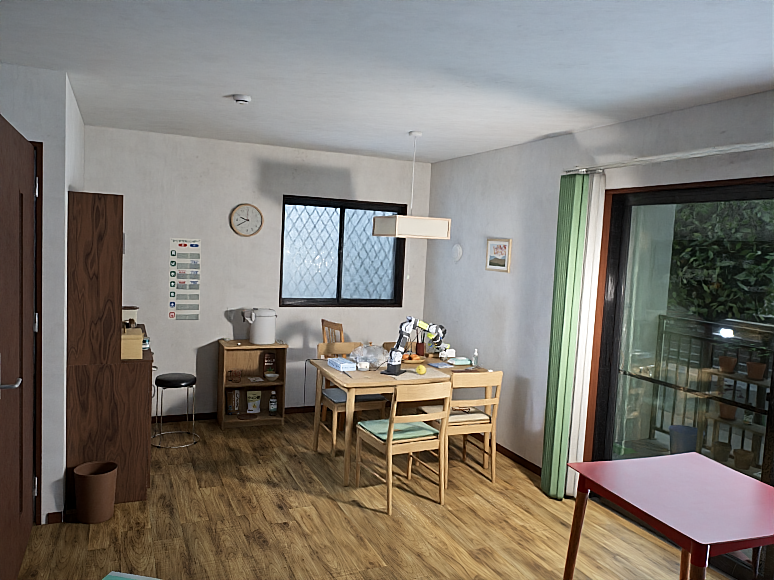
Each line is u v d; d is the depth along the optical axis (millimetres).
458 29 2223
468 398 5188
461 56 2536
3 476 2358
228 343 5042
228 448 4541
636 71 2624
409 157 5549
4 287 2324
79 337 3370
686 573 2738
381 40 2385
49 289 3154
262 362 5354
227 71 2944
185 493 3717
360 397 4519
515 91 3054
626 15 2017
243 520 3401
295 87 3190
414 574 2930
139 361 3508
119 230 3402
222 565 2927
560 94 3069
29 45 2679
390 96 3285
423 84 3007
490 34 2258
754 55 2347
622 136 3631
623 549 3281
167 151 4900
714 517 2074
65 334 3275
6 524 2437
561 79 2802
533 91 3037
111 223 3382
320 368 4294
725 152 2940
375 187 5656
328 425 5226
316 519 3457
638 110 3326
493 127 3988
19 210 2643
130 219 4836
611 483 2336
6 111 3006
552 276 4202
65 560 2903
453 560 3079
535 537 3370
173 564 2914
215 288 5153
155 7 2152
